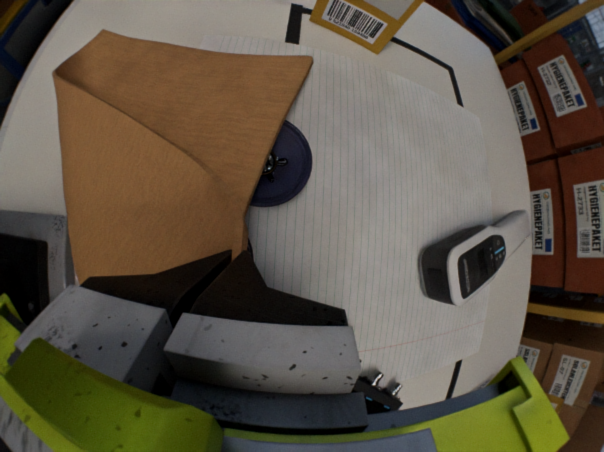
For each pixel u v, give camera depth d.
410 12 0.166
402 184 0.242
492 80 0.342
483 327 0.276
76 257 0.119
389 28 0.200
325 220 0.217
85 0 0.138
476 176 0.282
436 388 0.248
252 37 0.210
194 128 0.168
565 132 0.335
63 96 0.093
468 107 0.295
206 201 0.119
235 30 0.205
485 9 0.509
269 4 0.218
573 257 0.335
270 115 0.160
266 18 0.215
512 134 0.338
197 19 0.193
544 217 0.449
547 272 0.425
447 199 0.260
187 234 0.128
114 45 0.158
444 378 0.252
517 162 0.333
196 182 0.115
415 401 0.238
